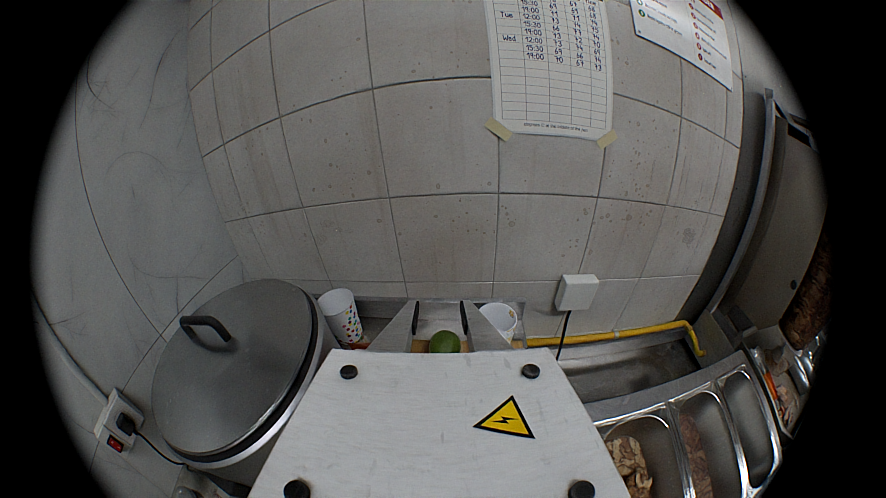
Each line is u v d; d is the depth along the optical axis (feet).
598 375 1.777
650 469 0.581
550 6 0.608
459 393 0.204
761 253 0.674
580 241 1.380
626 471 0.661
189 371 0.572
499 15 0.703
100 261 0.426
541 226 1.364
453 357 0.258
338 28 0.793
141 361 0.680
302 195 1.416
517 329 1.663
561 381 0.202
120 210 0.572
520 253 1.492
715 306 1.279
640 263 1.393
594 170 1.106
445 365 0.245
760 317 0.652
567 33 0.686
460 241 1.495
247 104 1.037
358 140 1.188
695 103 0.628
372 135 1.167
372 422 0.169
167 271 1.034
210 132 1.132
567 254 1.449
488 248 1.500
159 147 0.804
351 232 1.547
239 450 0.441
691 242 1.189
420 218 1.435
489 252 1.517
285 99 1.039
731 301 1.101
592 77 0.801
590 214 1.265
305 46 0.845
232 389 0.572
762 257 0.662
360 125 1.136
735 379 0.577
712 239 1.110
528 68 0.857
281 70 0.923
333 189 1.376
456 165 1.224
